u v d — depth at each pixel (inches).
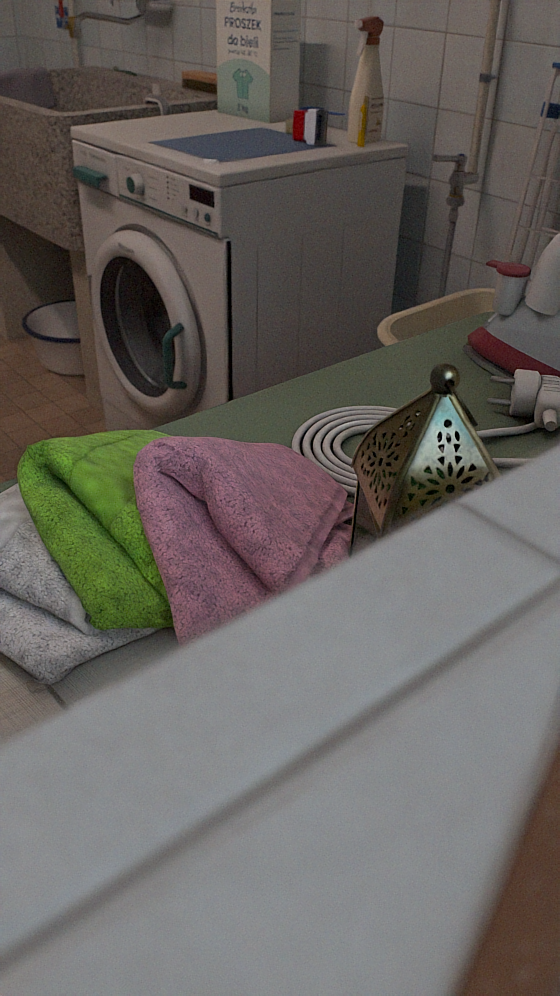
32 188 85.29
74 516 16.62
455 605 5.97
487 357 27.56
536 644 5.65
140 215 69.37
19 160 84.94
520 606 5.97
